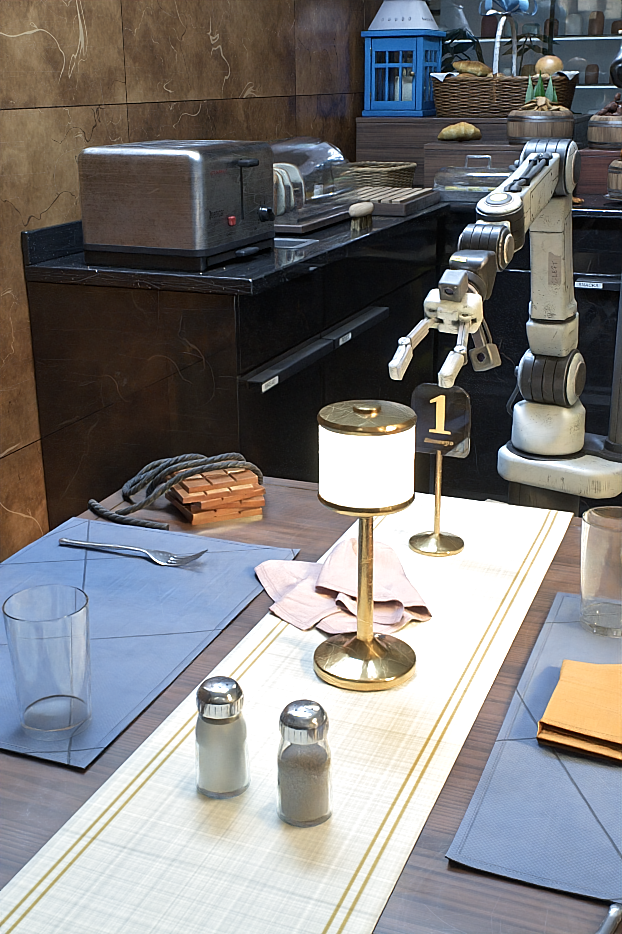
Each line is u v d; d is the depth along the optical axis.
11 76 1.943
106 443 2.088
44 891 0.737
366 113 3.518
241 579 1.190
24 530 2.133
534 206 1.267
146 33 2.333
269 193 2.112
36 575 1.205
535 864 0.755
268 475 2.119
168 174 1.891
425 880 0.746
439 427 1.226
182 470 1.387
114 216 1.960
